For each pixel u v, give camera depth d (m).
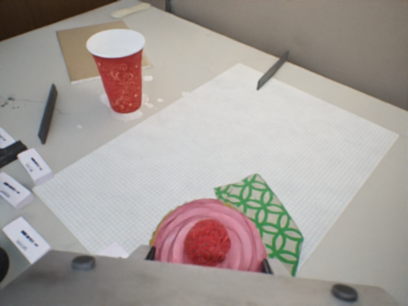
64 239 0.361
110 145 0.465
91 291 0.075
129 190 0.409
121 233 0.366
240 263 0.147
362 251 0.354
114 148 0.461
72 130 0.488
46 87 0.566
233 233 0.150
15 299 0.070
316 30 0.584
